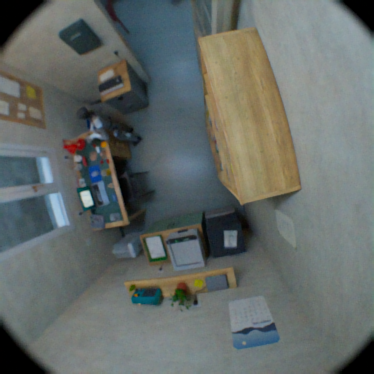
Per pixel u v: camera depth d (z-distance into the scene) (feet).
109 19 4.145
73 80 6.298
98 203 6.897
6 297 2.876
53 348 2.887
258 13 1.965
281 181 2.446
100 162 6.674
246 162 2.475
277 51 1.956
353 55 0.914
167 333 3.302
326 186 1.799
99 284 6.024
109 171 6.649
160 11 7.944
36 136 5.045
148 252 6.762
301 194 2.481
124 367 2.489
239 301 3.829
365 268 1.260
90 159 6.775
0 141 3.644
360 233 1.322
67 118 6.820
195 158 8.728
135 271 6.665
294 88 1.910
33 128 4.932
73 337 3.314
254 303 3.616
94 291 5.546
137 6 8.022
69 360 2.589
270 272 4.589
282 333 2.595
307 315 2.740
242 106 2.388
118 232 9.161
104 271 7.129
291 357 2.064
